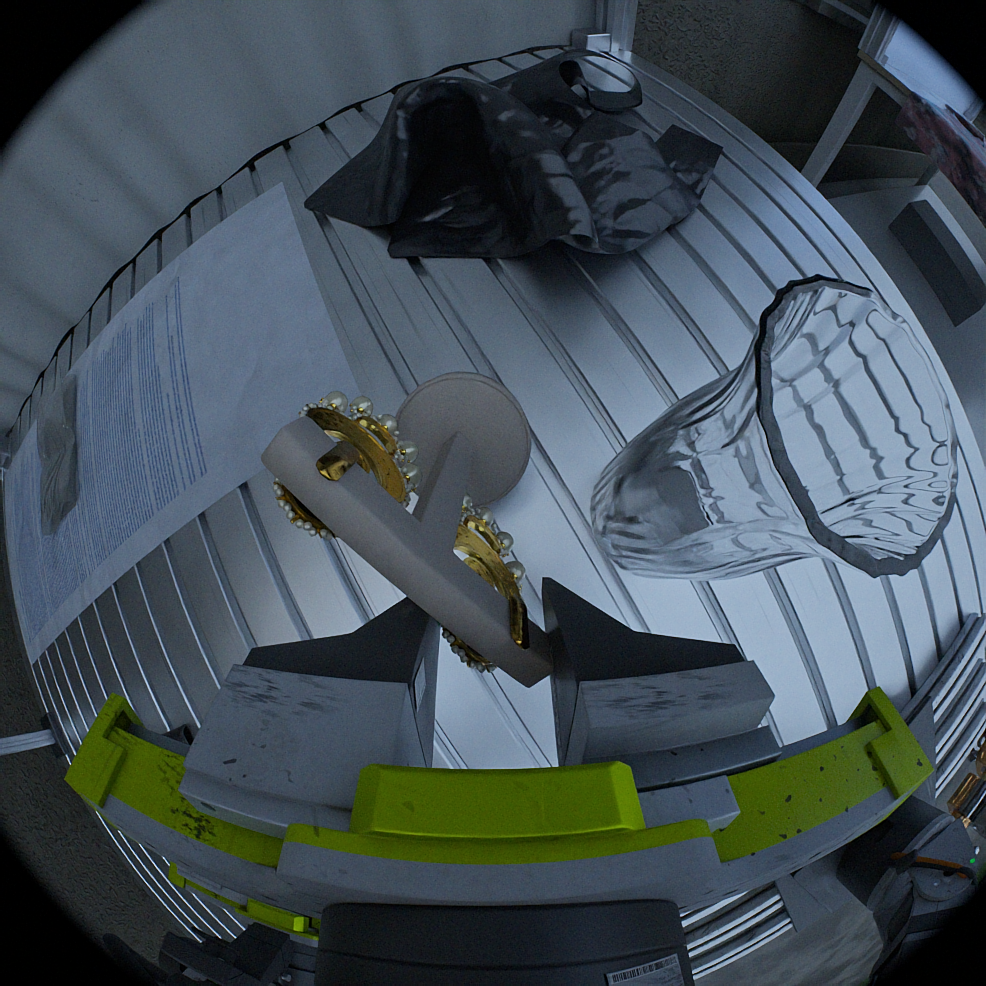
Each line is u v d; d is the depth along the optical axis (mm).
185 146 259
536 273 297
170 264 329
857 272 289
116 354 317
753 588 257
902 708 230
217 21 123
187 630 272
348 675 78
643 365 295
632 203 273
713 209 302
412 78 352
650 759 68
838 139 528
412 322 295
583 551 267
